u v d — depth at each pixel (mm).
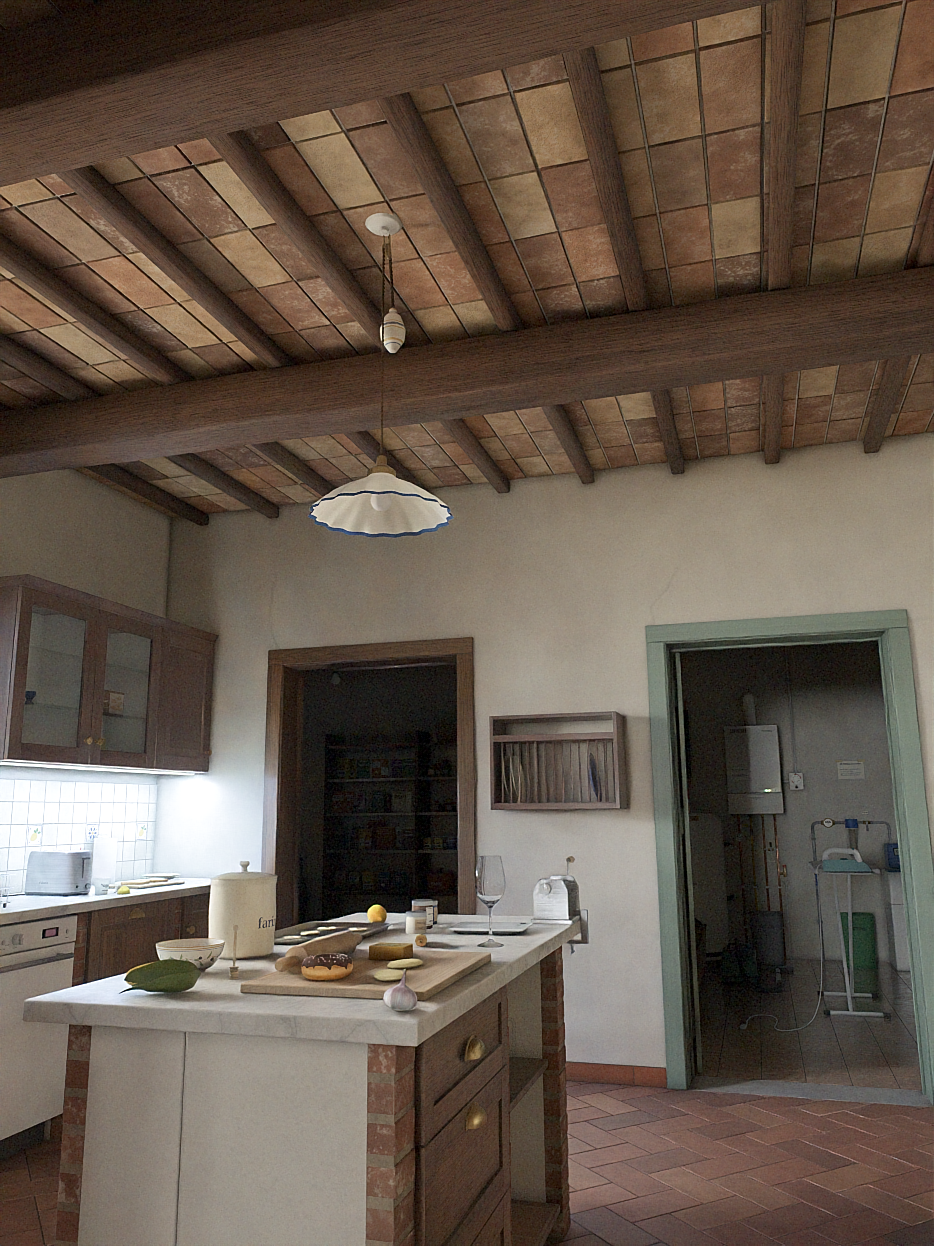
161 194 2702
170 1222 1691
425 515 2785
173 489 5153
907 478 4475
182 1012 1695
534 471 4937
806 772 8137
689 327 3141
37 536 4568
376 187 2680
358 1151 1618
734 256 3039
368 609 5162
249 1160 1670
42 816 4461
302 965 1880
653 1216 2930
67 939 3744
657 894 4449
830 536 4527
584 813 4618
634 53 2217
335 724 9501
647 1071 4310
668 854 4453
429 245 2956
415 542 5156
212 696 5342
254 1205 1653
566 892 2906
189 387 3691
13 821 4286
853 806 7980
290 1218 1630
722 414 4245
